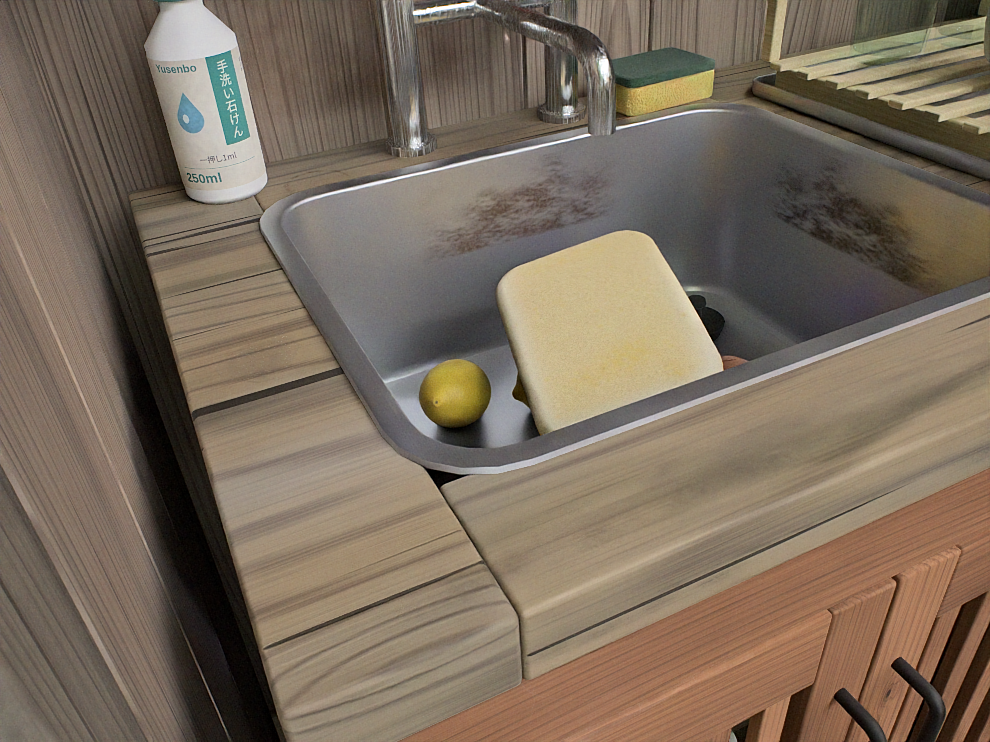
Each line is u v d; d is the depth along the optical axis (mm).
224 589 885
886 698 520
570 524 319
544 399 541
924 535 429
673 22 798
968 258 544
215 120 564
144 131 643
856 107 661
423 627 283
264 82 664
